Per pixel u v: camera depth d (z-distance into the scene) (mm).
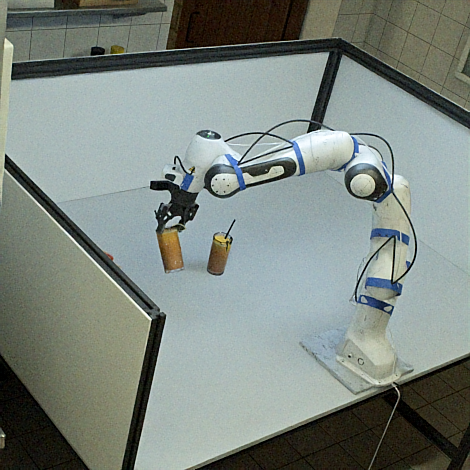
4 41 1533
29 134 3120
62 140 3220
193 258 3246
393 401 3939
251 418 2619
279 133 3901
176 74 3365
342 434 4023
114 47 3645
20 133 3095
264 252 3375
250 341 2915
